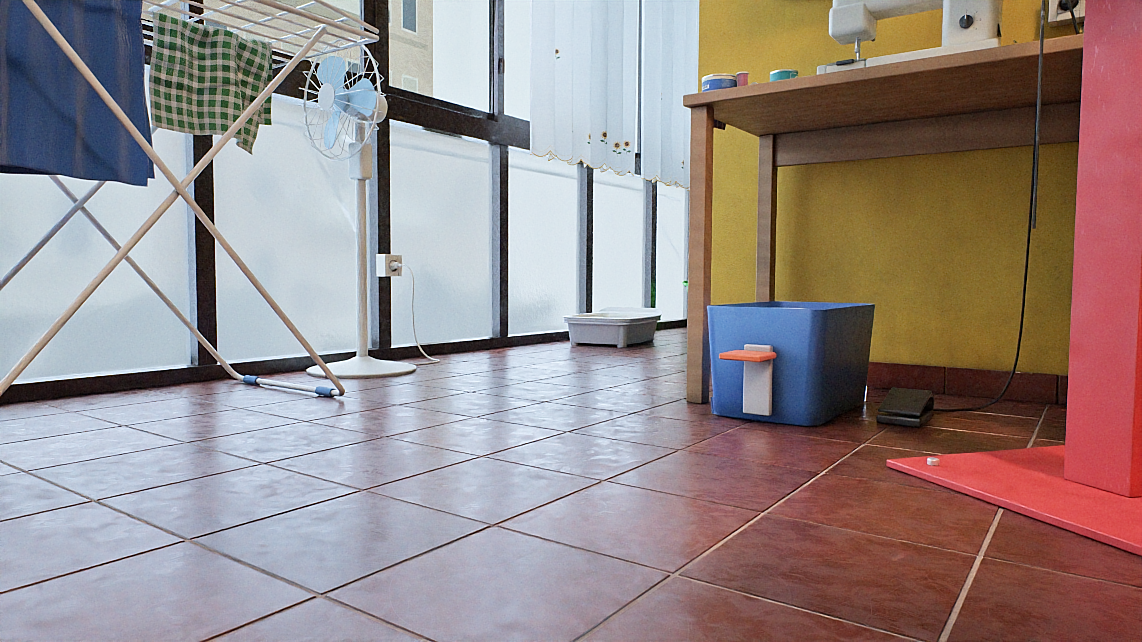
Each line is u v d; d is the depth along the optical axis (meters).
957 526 0.939
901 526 0.938
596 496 1.058
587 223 3.773
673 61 4.239
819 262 2.198
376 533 0.900
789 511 0.995
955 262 1.986
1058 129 1.759
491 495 1.061
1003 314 1.926
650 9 3.991
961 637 0.649
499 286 3.245
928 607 0.708
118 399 1.848
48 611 0.688
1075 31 1.699
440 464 1.232
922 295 2.037
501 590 0.740
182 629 0.655
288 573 0.779
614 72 3.703
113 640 0.634
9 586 0.743
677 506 1.014
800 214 2.225
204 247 2.174
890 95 1.691
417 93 2.882
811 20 2.181
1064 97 1.700
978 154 1.943
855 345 1.728
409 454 1.299
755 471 1.199
